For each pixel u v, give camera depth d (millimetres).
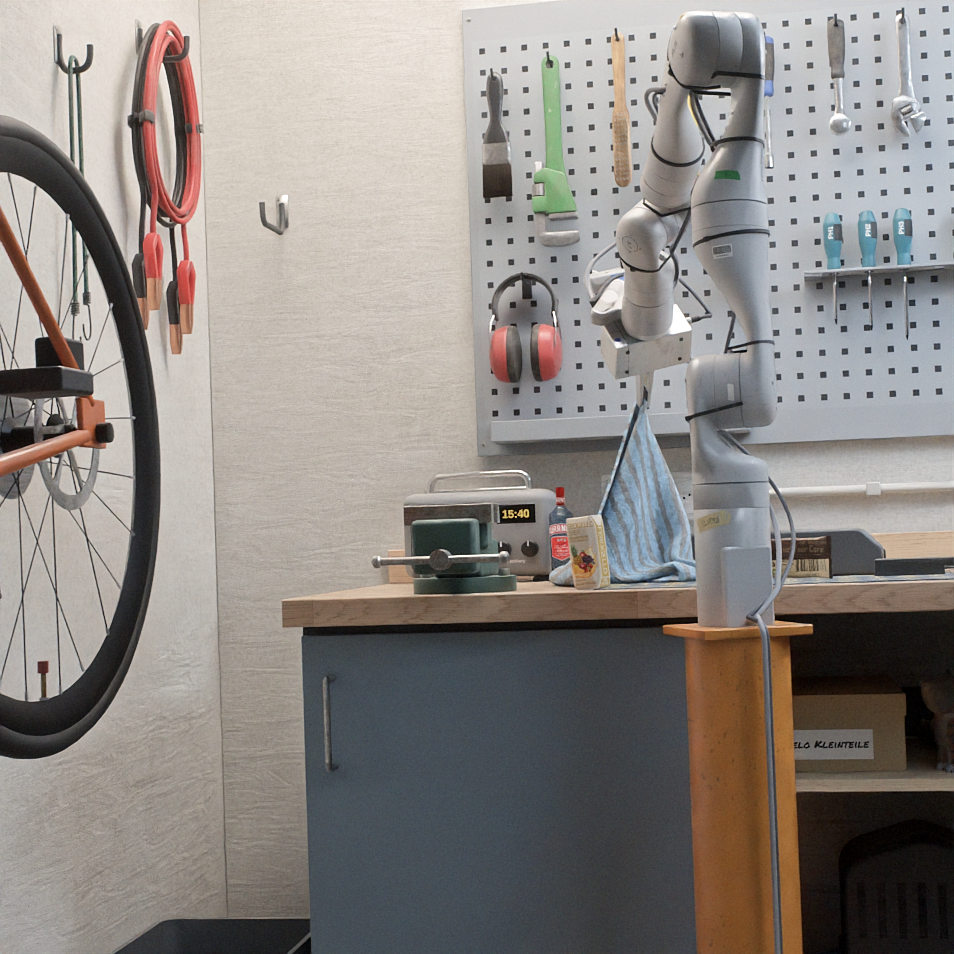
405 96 3082
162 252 2762
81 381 1531
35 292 1692
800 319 2919
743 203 2047
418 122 3076
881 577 2383
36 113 2469
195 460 3050
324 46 3114
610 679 2382
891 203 2894
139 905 2718
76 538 2543
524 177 3018
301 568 3098
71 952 2467
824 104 2920
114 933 2618
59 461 1783
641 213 2314
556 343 2934
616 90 2954
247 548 3119
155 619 2834
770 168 2895
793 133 2929
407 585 2903
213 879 3051
